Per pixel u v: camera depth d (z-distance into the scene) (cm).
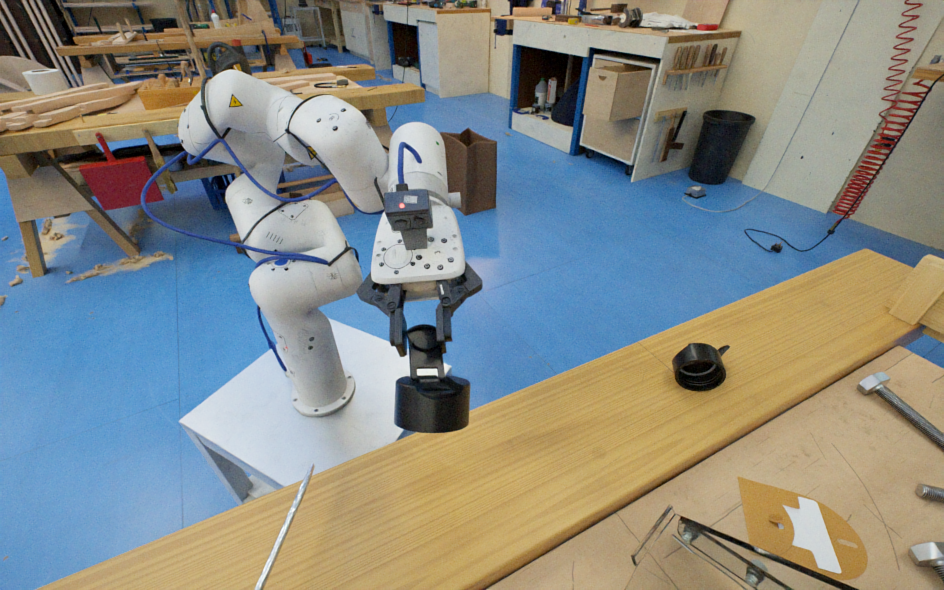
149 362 157.8
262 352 162.2
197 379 151.1
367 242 230.3
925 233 227.4
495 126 413.8
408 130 52.2
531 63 382.2
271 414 80.1
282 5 861.6
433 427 34.0
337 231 70.4
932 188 219.8
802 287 84.8
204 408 81.2
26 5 501.3
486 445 55.9
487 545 46.0
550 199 275.9
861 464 57.0
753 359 68.6
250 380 86.9
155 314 180.5
